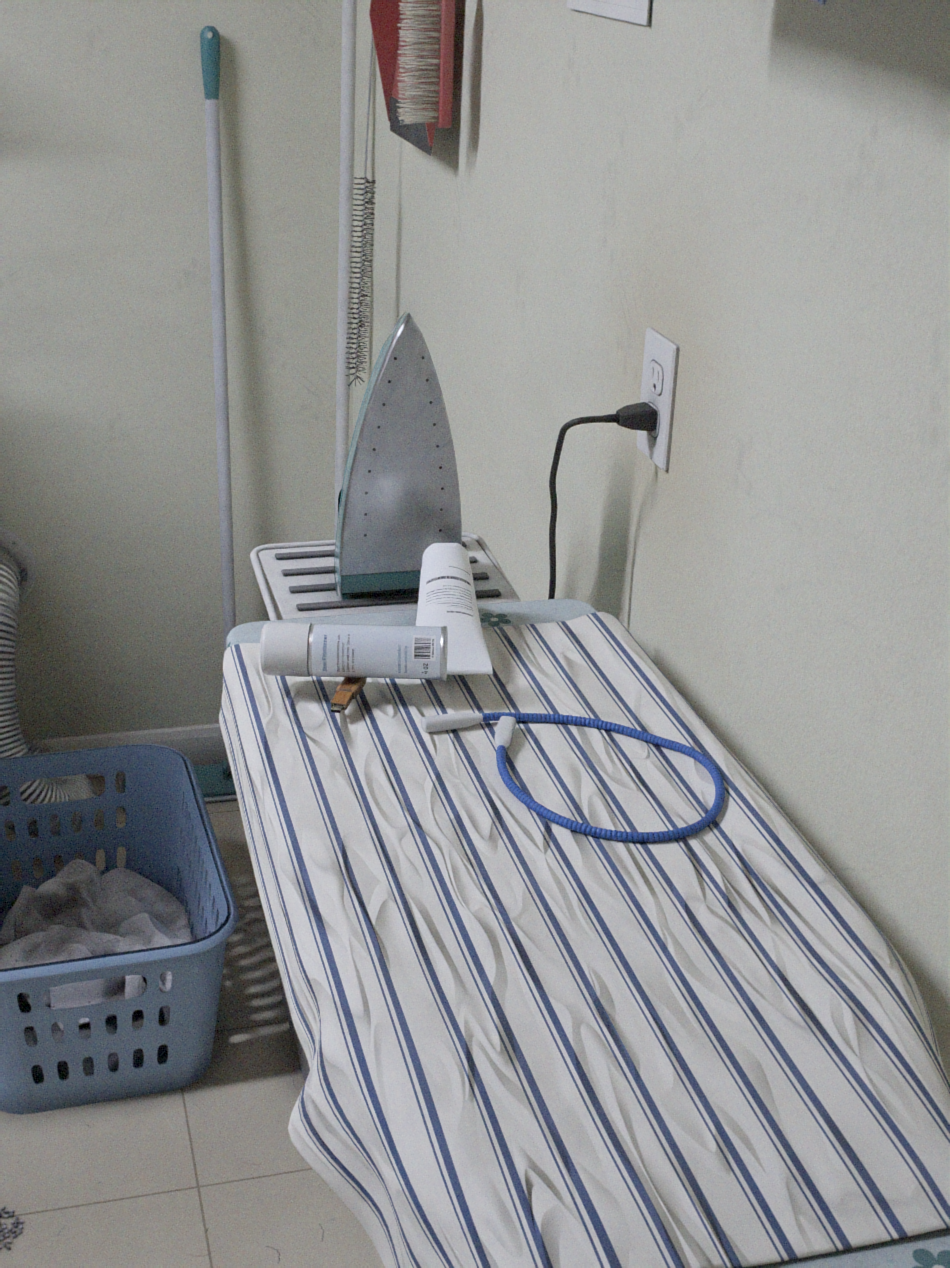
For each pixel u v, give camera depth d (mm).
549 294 1734
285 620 1469
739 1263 786
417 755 1243
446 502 1509
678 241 1385
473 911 1055
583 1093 896
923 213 1008
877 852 1130
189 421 2765
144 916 2391
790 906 1069
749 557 1297
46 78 2480
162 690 2960
